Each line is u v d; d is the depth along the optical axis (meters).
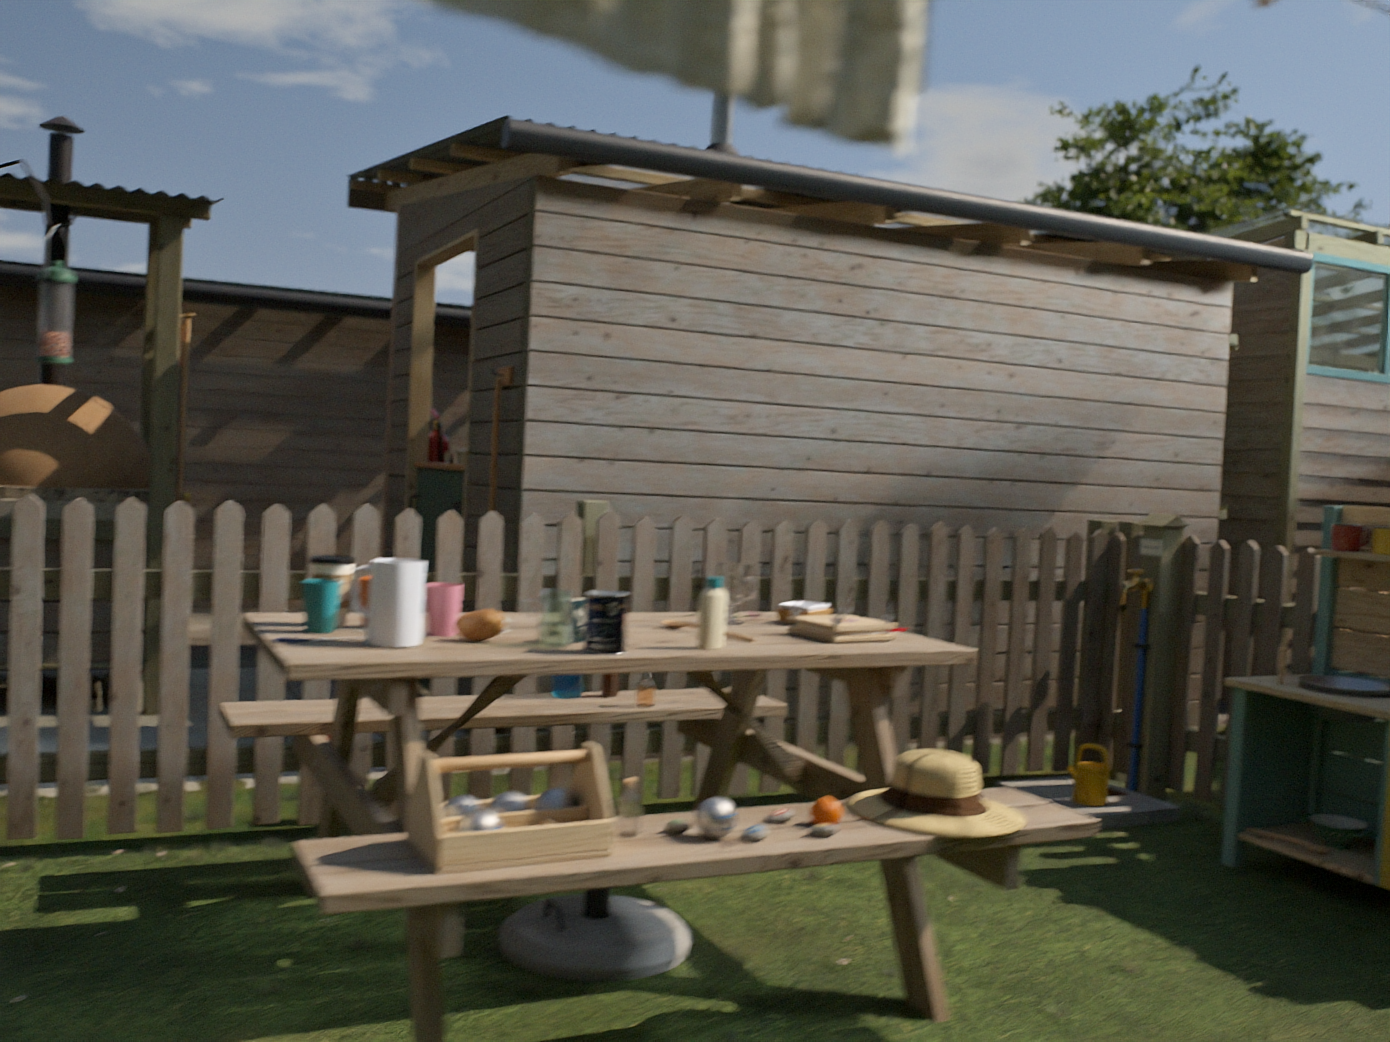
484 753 3.812
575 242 4.646
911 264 5.270
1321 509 6.690
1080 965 2.957
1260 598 6.714
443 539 3.723
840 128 1.147
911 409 5.309
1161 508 5.937
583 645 2.675
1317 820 3.742
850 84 1.150
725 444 4.952
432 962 2.254
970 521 5.470
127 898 3.071
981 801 2.527
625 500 4.786
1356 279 7.491
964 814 2.462
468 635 2.626
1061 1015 2.669
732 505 4.979
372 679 2.491
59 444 5.035
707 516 4.935
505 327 4.849
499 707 3.432
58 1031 2.351
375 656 2.388
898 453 5.295
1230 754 3.814
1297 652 4.082
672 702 3.636
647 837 2.296
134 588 3.373
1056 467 5.656
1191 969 2.958
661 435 4.835
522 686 3.851
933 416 5.387
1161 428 5.909
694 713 3.571
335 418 8.713
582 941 2.803
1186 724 4.496
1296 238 6.491
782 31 1.080
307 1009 2.516
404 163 6.051
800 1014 2.618
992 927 3.189
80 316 8.000
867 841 2.336
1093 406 5.727
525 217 4.670
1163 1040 2.564
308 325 8.601
